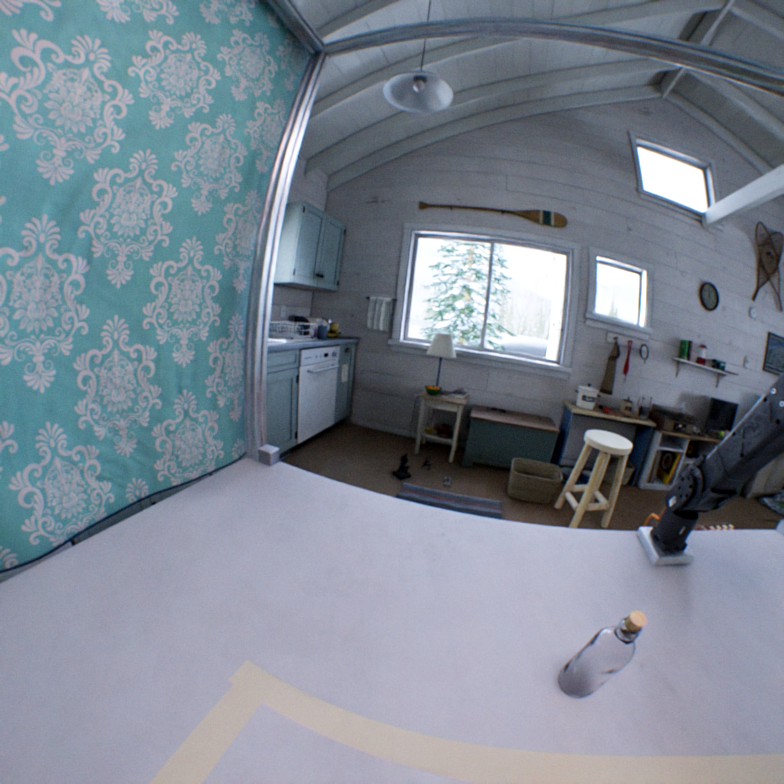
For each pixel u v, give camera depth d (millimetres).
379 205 2795
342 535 345
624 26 794
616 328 2233
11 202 82
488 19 229
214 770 52
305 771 66
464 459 2472
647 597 195
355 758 79
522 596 247
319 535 337
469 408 2831
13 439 116
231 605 196
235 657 141
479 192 2460
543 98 1912
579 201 2144
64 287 163
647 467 1979
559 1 729
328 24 892
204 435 403
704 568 200
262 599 217
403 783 65
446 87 862
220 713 88
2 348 104
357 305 3037
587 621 191
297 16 230
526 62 1400
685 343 1865
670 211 1761
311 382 2380
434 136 2428
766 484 1284
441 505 1876
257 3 183
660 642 131
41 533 130
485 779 64
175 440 350
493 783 60
